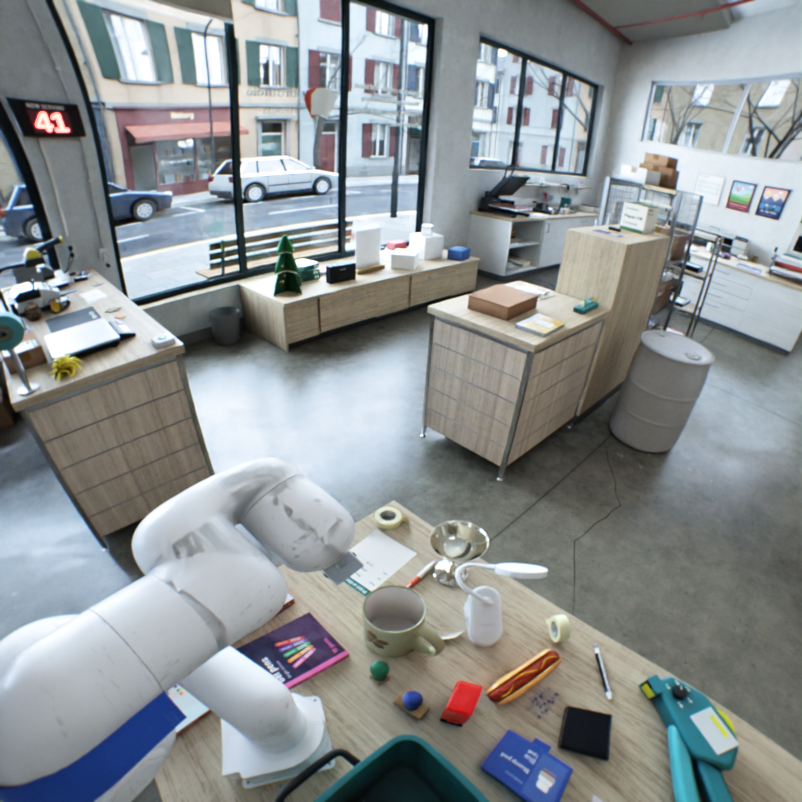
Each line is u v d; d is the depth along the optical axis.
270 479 0.376
